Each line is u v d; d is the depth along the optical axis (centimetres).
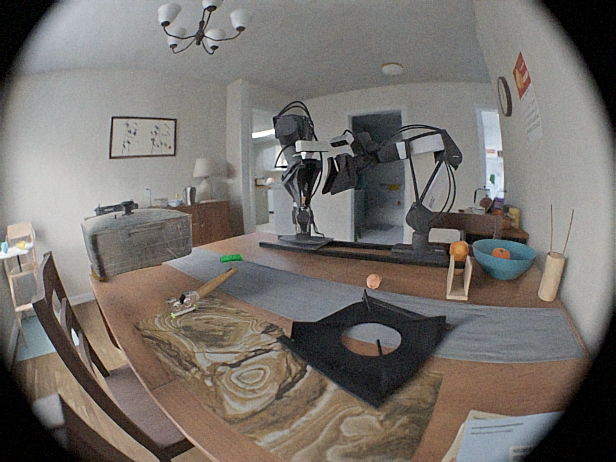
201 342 38.8
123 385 47.8
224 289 62.6
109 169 191.2
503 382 19.3
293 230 445.5
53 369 63.8
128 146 204.5
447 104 263.4
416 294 54.7
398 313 46.1
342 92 352.2
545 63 31.2
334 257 88.7
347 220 382.6
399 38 173.7
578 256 29.4
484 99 227.7
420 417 19.9
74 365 19.8
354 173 71.4
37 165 115.5
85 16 62.5
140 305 49.8
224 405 24.6
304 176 68.9
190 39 165.5
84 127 157.4
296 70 269.6
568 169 36.5
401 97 300.6
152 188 236.4
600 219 18.2
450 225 92.0
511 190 123.2
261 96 317.8
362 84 312.7
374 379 28.9
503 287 48.5
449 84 253.8
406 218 81.6
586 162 23.6
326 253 91.0
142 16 104.0
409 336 38.2
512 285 47.9
